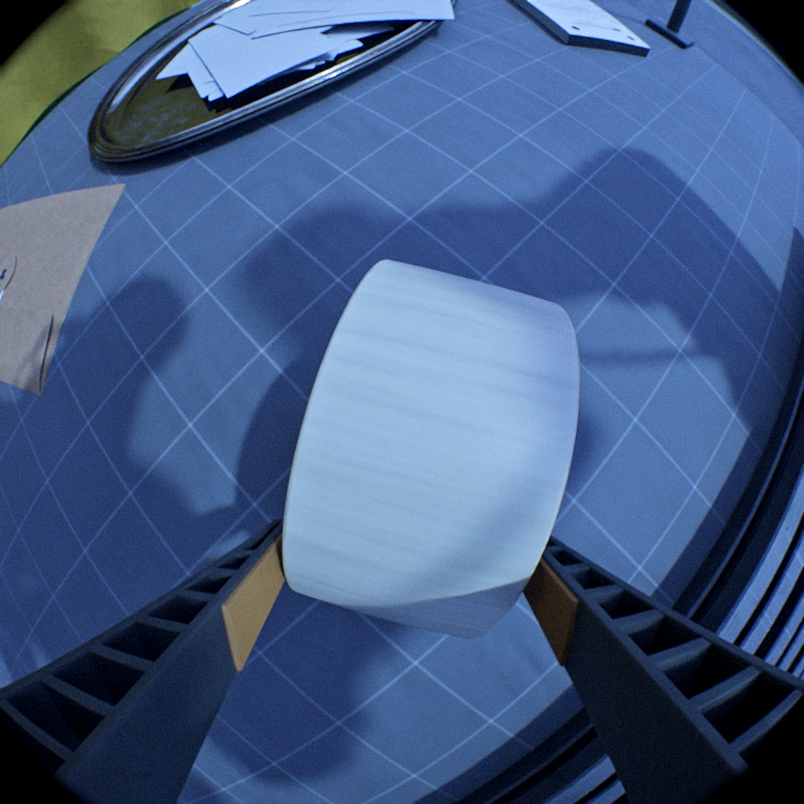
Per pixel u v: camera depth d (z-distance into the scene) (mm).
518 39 225
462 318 74
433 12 208
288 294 179
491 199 187
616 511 153
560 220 184
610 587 53
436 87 209
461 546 64
